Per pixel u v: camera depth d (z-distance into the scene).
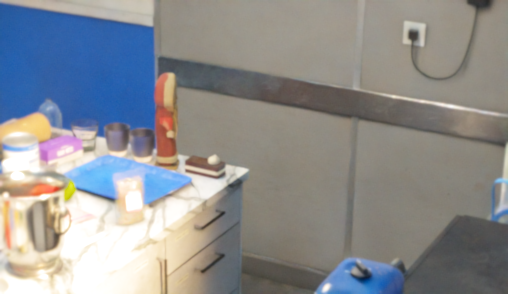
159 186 3.450
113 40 4.855
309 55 4.443
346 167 4.534
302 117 4.551
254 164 4.733
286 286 4.831
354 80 4.386
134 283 3.135
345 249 4.663
